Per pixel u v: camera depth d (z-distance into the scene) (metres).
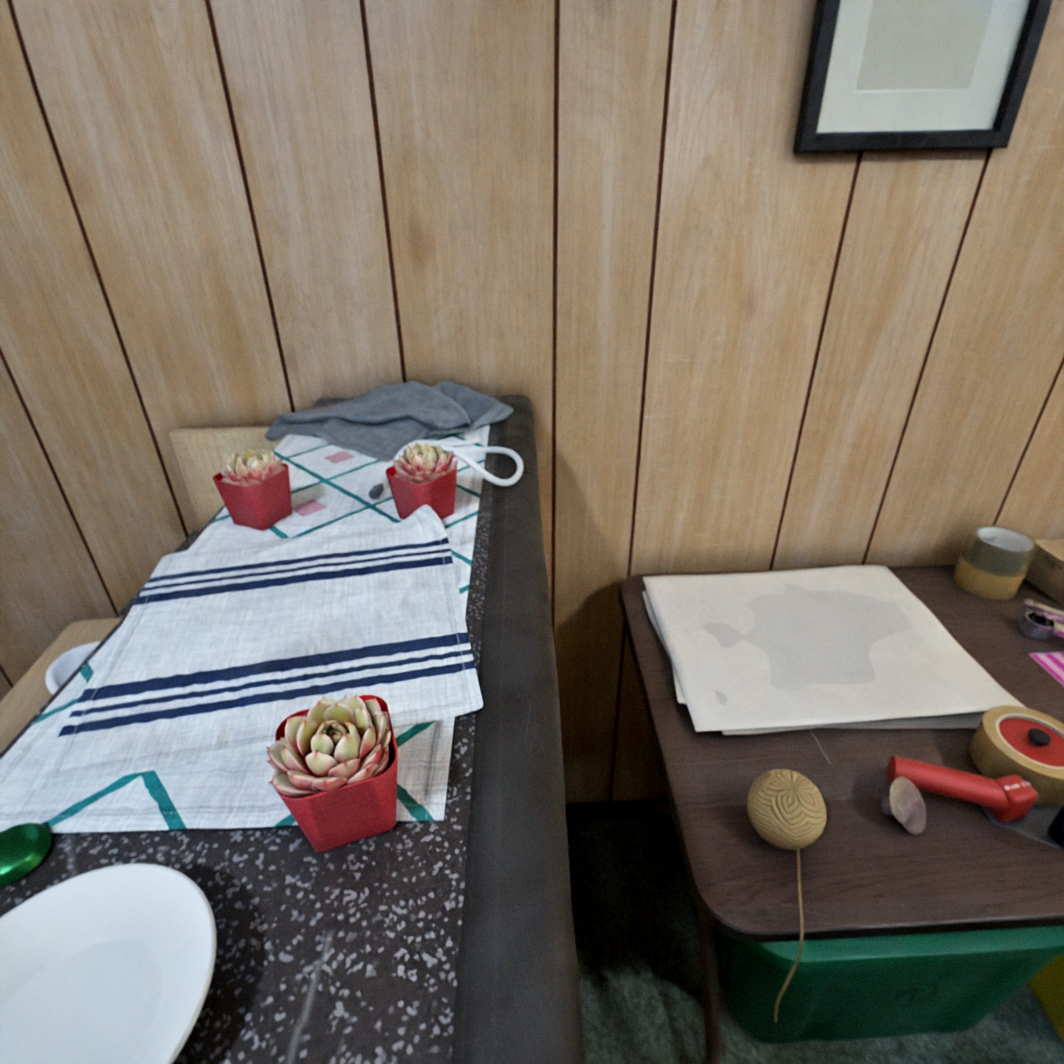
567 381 0.933
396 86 0.738
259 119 0.748
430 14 0.705
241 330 0.872
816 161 0.800
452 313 0.875
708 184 0.808
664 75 0.746
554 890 0.275
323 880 0.282
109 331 0.863
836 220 0.837
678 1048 1.072
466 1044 0.224
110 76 0.719
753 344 0.918
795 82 0.756
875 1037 1.076
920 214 0.838
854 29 0.724
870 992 0.955
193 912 0.249
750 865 0.621
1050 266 0.881
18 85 0.718
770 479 1.035
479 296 0.865
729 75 0.749
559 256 0.844
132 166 0.765
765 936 0.567
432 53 0.724
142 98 0.731
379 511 0.599
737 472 1.025
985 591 1.021
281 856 0.292
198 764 0.336
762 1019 1.026
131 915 0.255
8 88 0.719
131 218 0.794
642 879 1.338
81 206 0.784
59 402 0.910
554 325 0.893
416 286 0.854
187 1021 0.214
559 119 0.763
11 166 0.758
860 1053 1.066
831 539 1.102
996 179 0.821
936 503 1.075
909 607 0.970
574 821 1.463
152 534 1.030
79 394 0.905
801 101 0.762
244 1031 0.231
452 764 0.341
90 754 0.340
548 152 0.781
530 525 0.567
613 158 0.788
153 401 0.916
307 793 0.267
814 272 0.870
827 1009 1.003
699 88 0.754
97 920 0.254
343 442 0.754
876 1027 1.046
